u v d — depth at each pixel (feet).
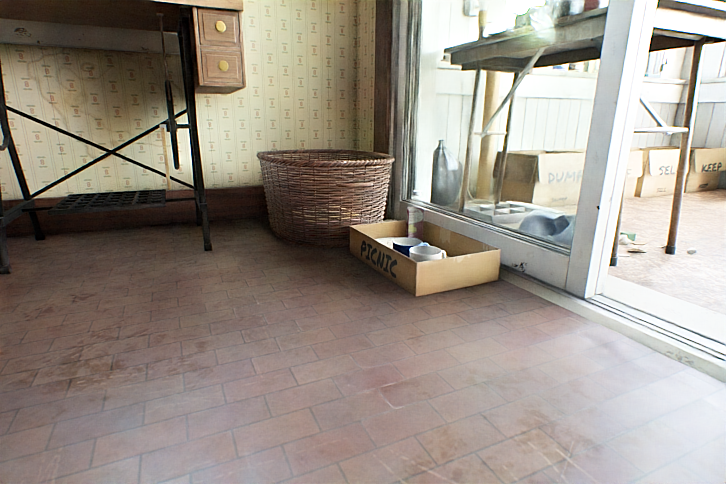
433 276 3.353
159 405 2.047
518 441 1.827
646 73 9.477
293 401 2.081
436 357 2.476
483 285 3.574
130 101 5.154
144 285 3.539
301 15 5.719
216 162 5.749
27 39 4.567
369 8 5.656
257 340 2.658
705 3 3.367
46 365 2.378
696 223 5.845
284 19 5.642
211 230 5.331
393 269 3.600
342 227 4.909
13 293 3.365
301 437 1.844
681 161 4.224
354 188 4.398
